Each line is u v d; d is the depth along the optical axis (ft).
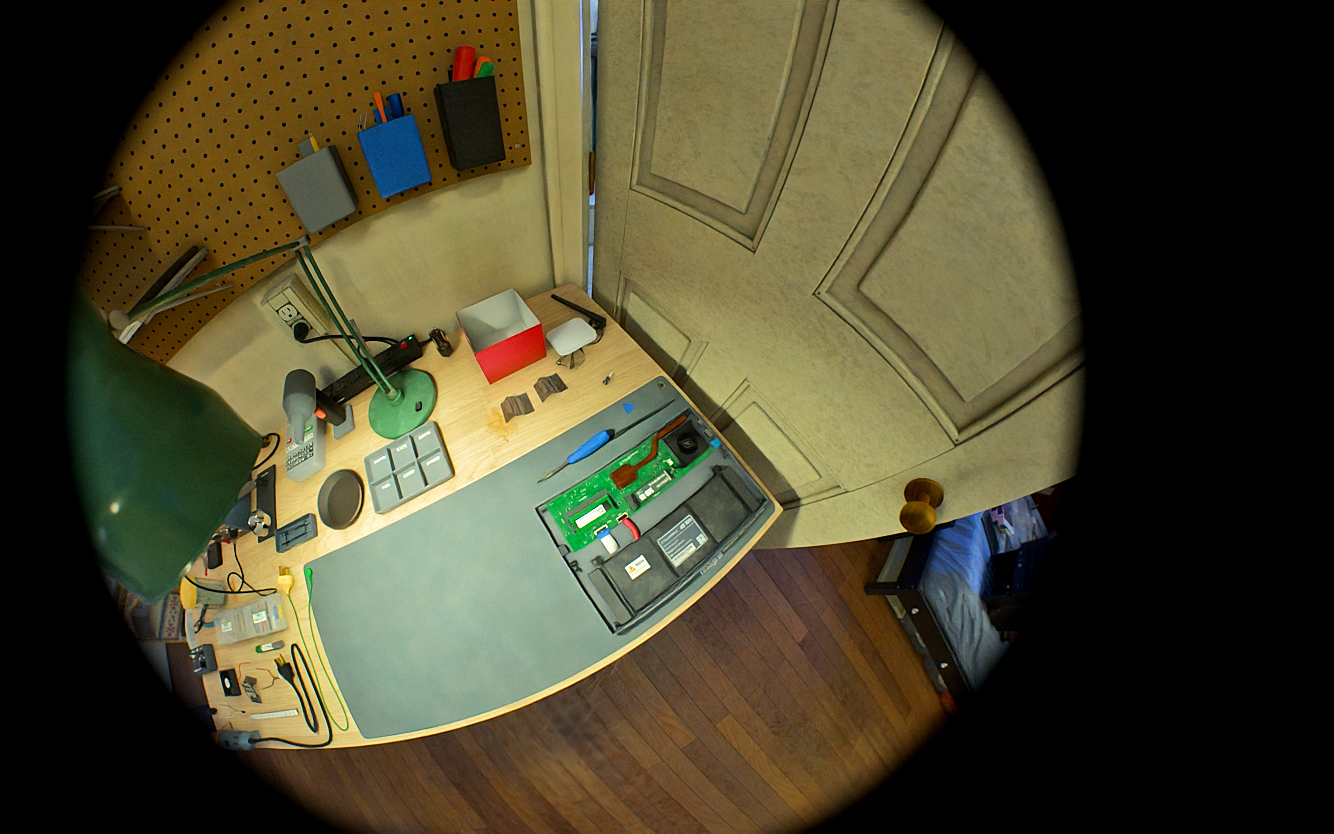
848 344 0.796
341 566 0.975
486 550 1.106
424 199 1.231
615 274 2.089
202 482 0.175
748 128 0.715
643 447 1.358
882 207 0.476
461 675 0.742
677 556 1.030
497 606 0.955
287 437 1.293
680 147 1.031
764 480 1.603
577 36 0.821
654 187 1.344
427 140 0.957
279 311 0.979
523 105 1.043
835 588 2.358
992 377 0.271
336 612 0.821
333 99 0.558
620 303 2.275
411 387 1.571
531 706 1.917
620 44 0.814
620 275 2.057
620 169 1.424
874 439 0.785
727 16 0.416
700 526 1.100
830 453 1.037
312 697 0.472
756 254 1.015
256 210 0.646
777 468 1.453
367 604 0.884
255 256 0.505
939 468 0.492
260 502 1.076
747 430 1.593
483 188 1.374
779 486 1.483
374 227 1.172
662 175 1.226
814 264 0.797
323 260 1.099
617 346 1.814
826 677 1.553
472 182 1.310
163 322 0.482
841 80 0.318
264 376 1.220
